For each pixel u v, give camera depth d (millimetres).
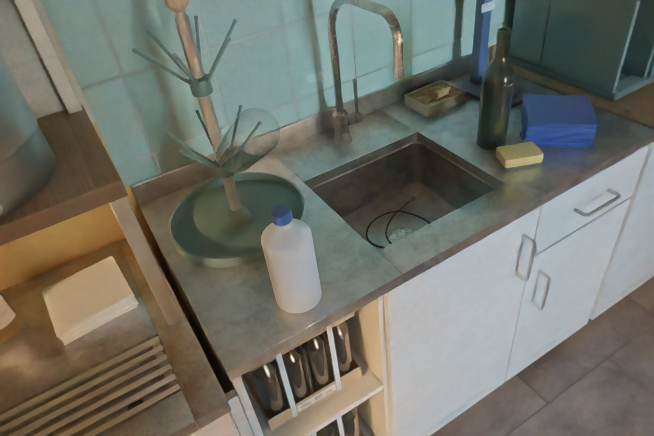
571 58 1463
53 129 998
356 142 1388
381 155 1370
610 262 1597
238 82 1246
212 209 1206
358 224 1383
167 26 1092
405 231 1339
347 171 1333
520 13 1551
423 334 1173
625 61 1471
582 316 1698
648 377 1695
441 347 1256
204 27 1134
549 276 1385
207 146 1290
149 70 1119
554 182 1158
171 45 1116
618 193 1281
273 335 907
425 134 1381
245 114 1301
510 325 1415
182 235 1141
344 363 1296
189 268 1068
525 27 1556
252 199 1220
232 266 1048
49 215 793
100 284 1120
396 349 1141
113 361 1000
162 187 1270
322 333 1158
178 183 1289
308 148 1391
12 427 914
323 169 1303
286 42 1259
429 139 1364
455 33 1542
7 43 961
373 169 1381
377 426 1447
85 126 993
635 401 1636
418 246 1044
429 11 1446
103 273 1147
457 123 1408
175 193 1291
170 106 1185
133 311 1098
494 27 1617
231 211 1143
